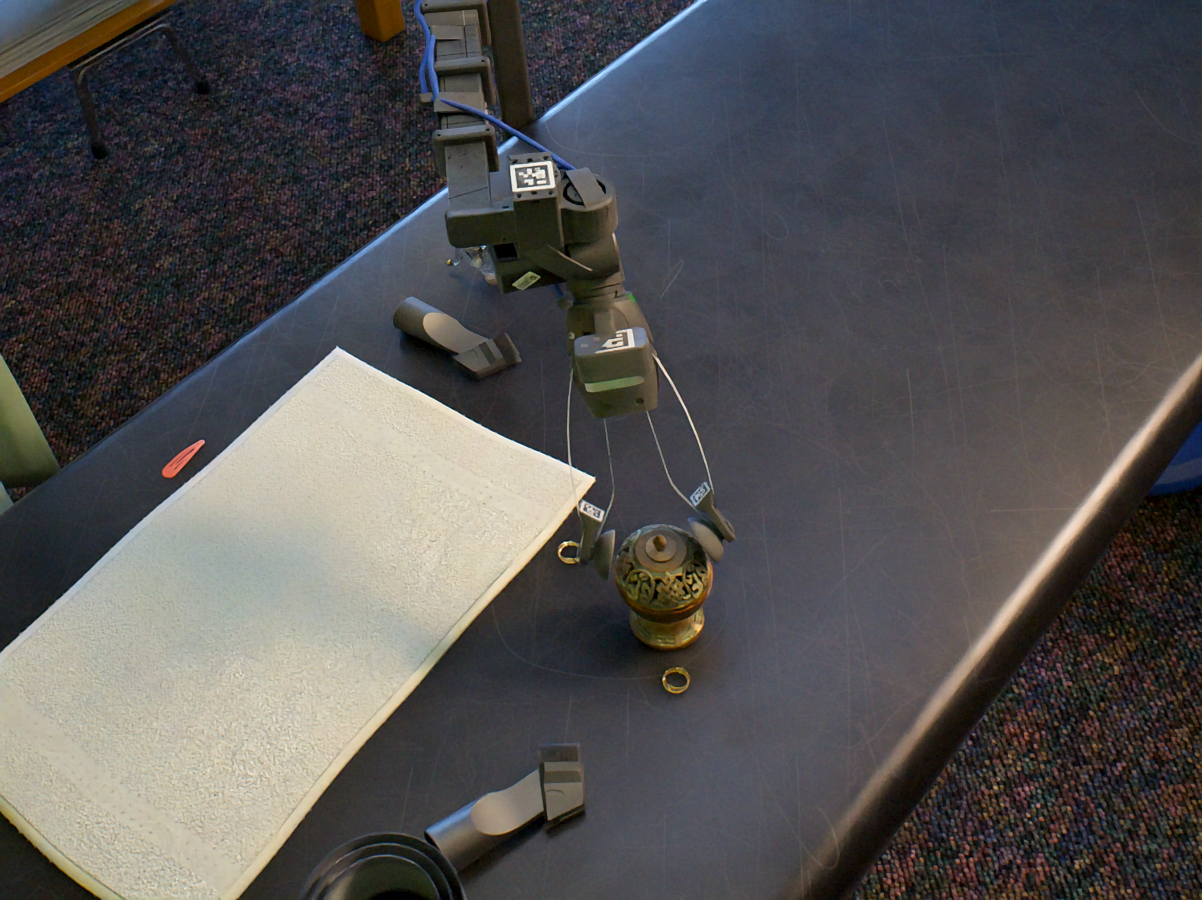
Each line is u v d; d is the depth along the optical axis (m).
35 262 2.762
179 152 2.975
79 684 1.266
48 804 1.185
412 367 1.515
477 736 1.199
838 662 1.219
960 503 1.325
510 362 1.498
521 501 1.368
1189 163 1.635
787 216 1.632
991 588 1.259
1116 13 1.858
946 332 1.481
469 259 1.630
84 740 1.225
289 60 3.184
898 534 1.306
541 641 1.259
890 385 1.436
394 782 1.176
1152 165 1.638
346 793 1.173
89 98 2.929
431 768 1.182
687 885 1.094
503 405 1.464
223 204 2.838
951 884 1.751
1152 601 2.007
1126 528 2.098
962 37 1.851
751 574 1.290
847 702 1.192
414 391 1.484
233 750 1.206
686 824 1.128
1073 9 1.873
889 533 1.308
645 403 1.195
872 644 1.228
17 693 1.265
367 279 1.623
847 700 1.193
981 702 1.202
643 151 1.742
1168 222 1.569
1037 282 1.521
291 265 2.687
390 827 1.148
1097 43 1.815
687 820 1.130
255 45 3.241
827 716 1.184
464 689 1.232
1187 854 1.751
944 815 1.814
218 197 2.855
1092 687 1.922
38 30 2.722
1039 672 1.945
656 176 1.705
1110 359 1.435
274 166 2.911
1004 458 1.358
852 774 1.147
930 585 1.265
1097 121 1.704
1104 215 1.586
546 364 1.500
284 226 2.771
